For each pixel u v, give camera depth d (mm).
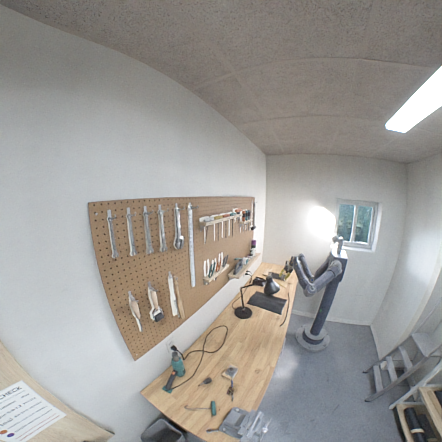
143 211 581
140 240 582
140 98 478
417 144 556
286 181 2082
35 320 231
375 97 407
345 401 648
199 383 659
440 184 494
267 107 868
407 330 686
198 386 637
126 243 528
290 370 1292
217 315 1308
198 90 706
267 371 720
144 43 306
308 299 2158
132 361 552
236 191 1359
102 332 446
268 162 2162
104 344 444
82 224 397
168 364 778
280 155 2047
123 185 511
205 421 414
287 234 2211
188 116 736
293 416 709
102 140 405
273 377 1243
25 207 230
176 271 780
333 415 558
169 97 600
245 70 523
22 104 134
